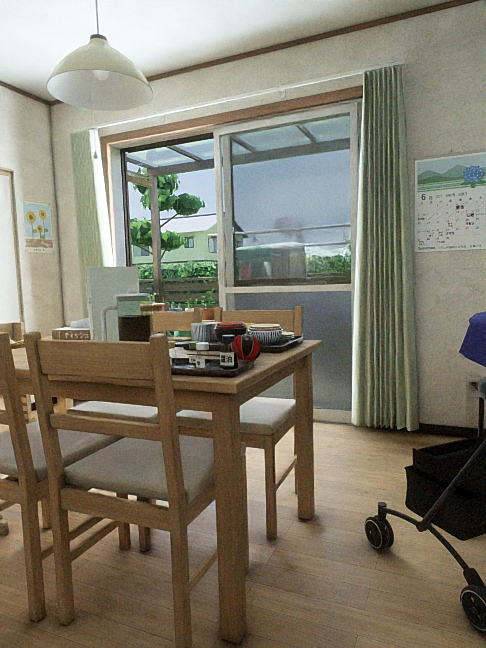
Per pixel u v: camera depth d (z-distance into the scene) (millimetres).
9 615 1446
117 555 1750
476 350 1338
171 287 6080
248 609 1440
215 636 1334
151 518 1240
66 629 1380
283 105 3159
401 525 1899
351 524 1918
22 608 1476
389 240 2852
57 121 3969
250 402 2109
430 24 2760
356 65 2950
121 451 1537
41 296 3932
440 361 2923
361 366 3030
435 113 2796
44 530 1947
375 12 2787
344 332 3197
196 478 1306
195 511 1285
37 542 1408
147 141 3710
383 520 1713
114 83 1893
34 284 3864
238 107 3297
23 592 1554
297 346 1789
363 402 3102
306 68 3078
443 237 2842
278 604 1458
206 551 1758
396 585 1530
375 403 3019
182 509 1205
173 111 3399
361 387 3055
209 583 1570
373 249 2962
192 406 1301
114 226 3875
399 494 2170
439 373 2932
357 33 2929
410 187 2893
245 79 3256
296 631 1343
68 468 1407
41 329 3935
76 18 2752
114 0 2590
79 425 1280
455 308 2858
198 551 1759
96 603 1489
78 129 3762
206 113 3402
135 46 3096
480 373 2837
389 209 2828
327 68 3024
